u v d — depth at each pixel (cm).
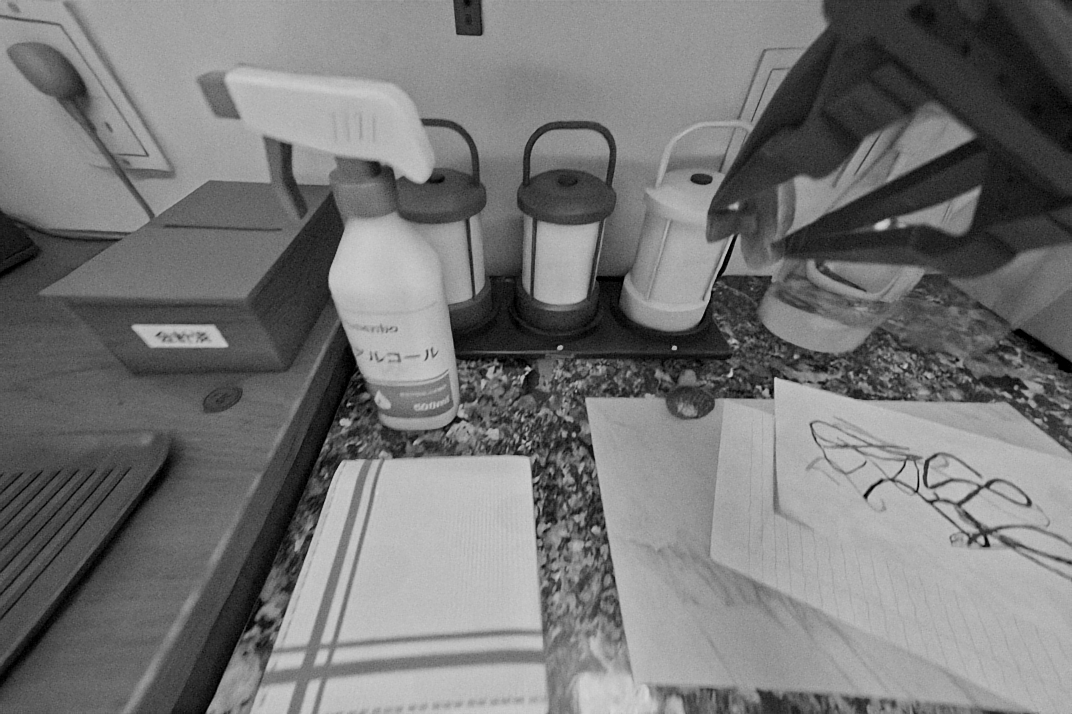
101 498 25.1
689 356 40.9
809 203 47.0
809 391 38.6
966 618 26.2
